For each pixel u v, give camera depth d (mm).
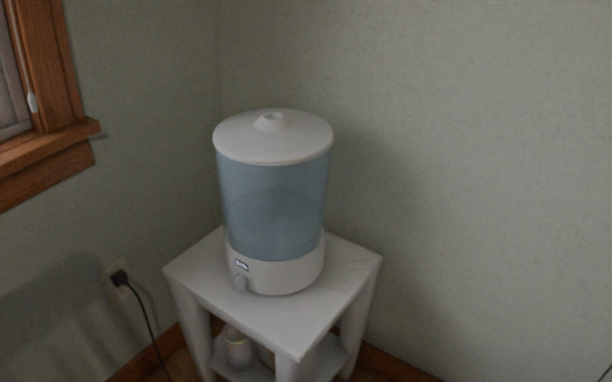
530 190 633
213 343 1001
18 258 644
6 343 660
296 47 776
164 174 893
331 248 858
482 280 767
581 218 597
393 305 944
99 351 882
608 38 463
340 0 677
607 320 635
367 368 1102
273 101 873
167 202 929
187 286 757
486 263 745
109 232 812
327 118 813
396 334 985
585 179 568
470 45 588
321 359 973
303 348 651
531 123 585
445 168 711
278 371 713
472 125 646
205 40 853
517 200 655
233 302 728
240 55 867
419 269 850
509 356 807
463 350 879
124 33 684
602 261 601
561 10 486
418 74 661
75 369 831
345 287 767
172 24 765
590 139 539
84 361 849
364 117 762
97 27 634
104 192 770
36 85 569
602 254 597
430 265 828
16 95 591
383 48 676
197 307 844
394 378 1054
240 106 938
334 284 773
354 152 812
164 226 946
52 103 603
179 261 810
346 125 794
